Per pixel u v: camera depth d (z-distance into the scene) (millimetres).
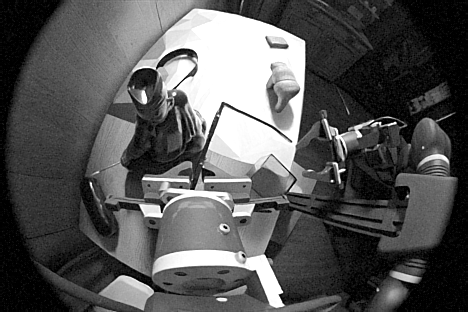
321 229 1195
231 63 390
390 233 113
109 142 301
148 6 232
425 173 71
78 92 186
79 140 238
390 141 143
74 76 152
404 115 1090
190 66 371
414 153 115
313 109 1429
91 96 237
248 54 409
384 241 100
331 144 253
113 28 183
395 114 1242
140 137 212
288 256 1103
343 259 1157
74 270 133
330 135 238
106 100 303
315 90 1497
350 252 1187
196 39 397
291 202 527
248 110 367
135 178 299
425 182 63
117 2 127
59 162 171
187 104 203
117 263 479
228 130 350
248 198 124
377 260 1218
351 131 235
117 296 178
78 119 216
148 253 266
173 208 81
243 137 352
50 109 113
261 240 313
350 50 924
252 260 61
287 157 359
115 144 303
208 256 50
